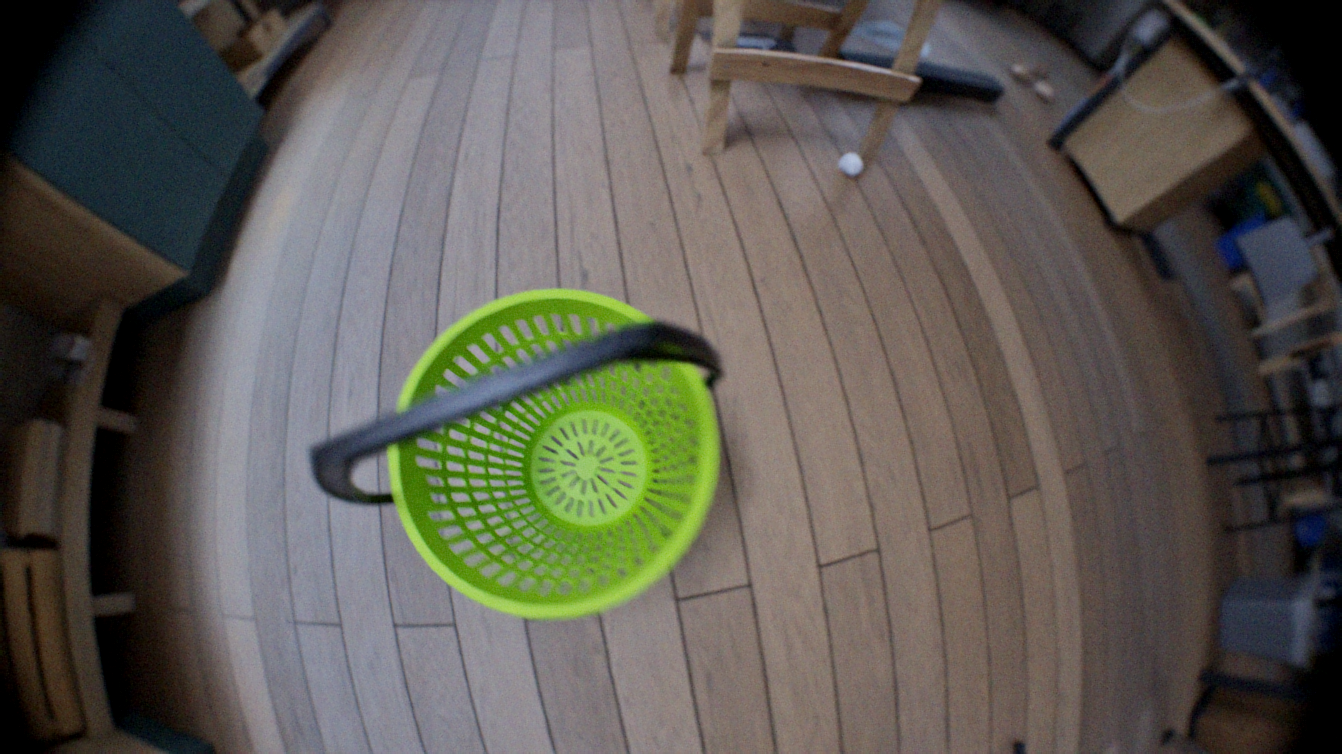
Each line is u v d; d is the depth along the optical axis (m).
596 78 0.778
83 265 0.278
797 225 0.686
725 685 0.481
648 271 0.634
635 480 0.542
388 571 0.484
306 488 0.500
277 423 0.520
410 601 0.476
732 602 0.513
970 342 0.655
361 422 0.536
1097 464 0.616
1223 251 1.173
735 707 0.473
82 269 0.282
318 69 0.804
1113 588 0.543
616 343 0.161
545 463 0.538
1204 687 0.455
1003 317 0.683
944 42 1.104
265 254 0.603
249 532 0.466
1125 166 0.704
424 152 0.687
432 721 0.430
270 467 0.500
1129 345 0.729
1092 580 0.546
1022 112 1.009
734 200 0.690
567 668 0.474
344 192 0.652
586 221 0.654
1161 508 0.605
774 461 0.569
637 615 0.501
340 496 0.197
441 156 0.685
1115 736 0.440
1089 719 0.459
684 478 0.351
